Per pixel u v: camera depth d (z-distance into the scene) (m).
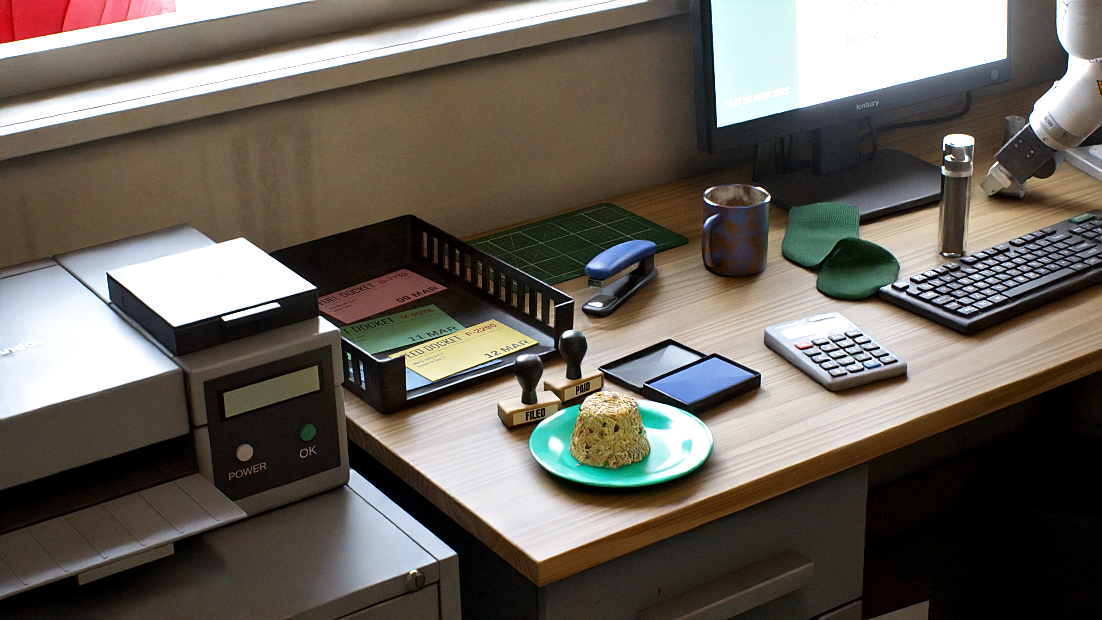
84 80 2.228
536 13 2.451
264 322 1.845
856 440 1.931
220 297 1.851
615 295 2.259
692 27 2.367
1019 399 2.056
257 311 1.823
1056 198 2.534
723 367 2.060
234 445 1.828
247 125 2.255
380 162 2.377
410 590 1.785
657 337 2.168
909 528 3.189
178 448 1.855
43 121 2.096
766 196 2.316
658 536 1.810
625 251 2.255
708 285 2.299
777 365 2.093
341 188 2.357
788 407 2.001
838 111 2.487
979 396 2.016
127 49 2.245
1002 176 2.503
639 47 2.550
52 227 2.157
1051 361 2.085
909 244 2.401
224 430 1.816
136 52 2.253
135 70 2.260
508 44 2.392
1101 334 2.145
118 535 1.707
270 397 1.832
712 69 2.369
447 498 1.857
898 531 3.175
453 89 2.403
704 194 2.319
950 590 3.024
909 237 2.422
